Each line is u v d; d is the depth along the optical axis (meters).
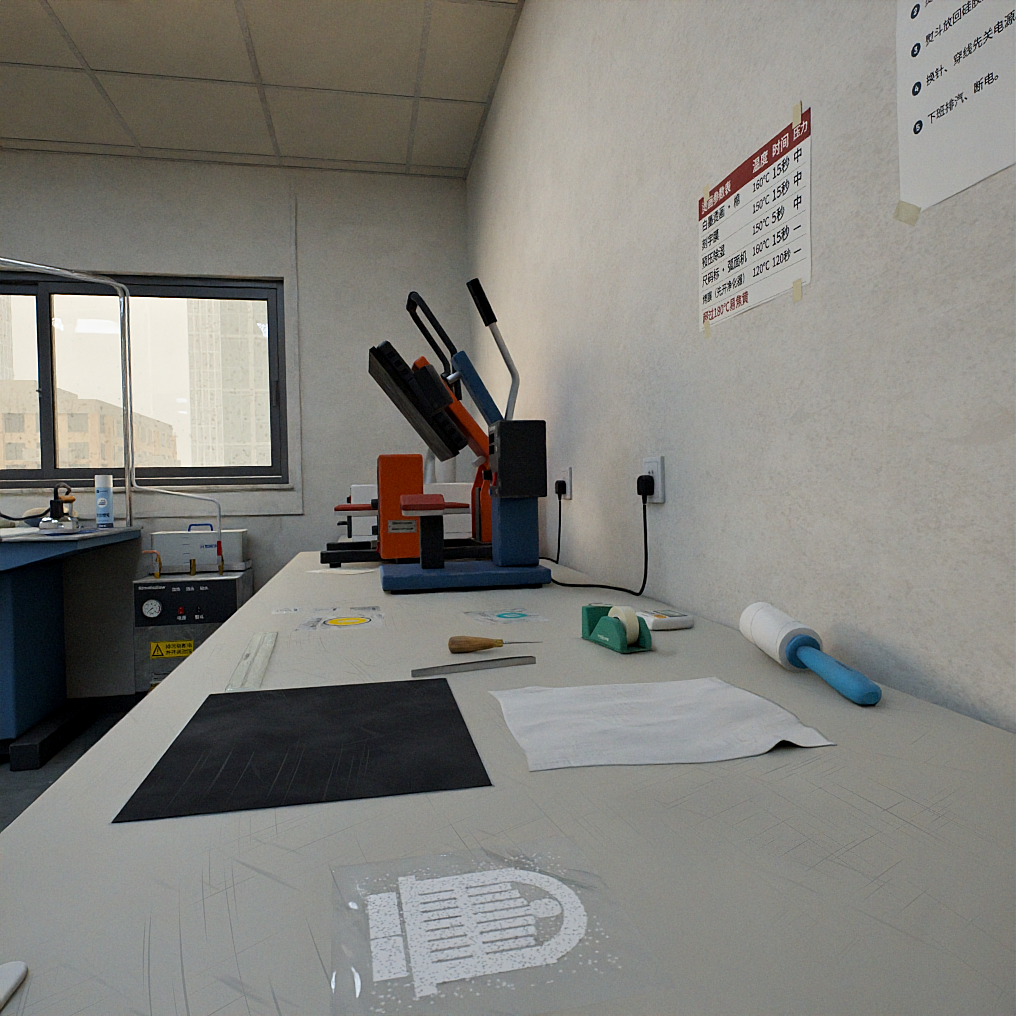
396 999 0.294
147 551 3.048
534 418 2.306
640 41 1.381
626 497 1.511
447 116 3.014
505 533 1.546
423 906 0.359
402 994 0.297
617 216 1.525
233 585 3.025
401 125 3.080
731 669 0.810
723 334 1.091
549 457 2.131
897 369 0.738
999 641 0.626
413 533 1.797
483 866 0.397
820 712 0.652
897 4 0.725
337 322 3.515
